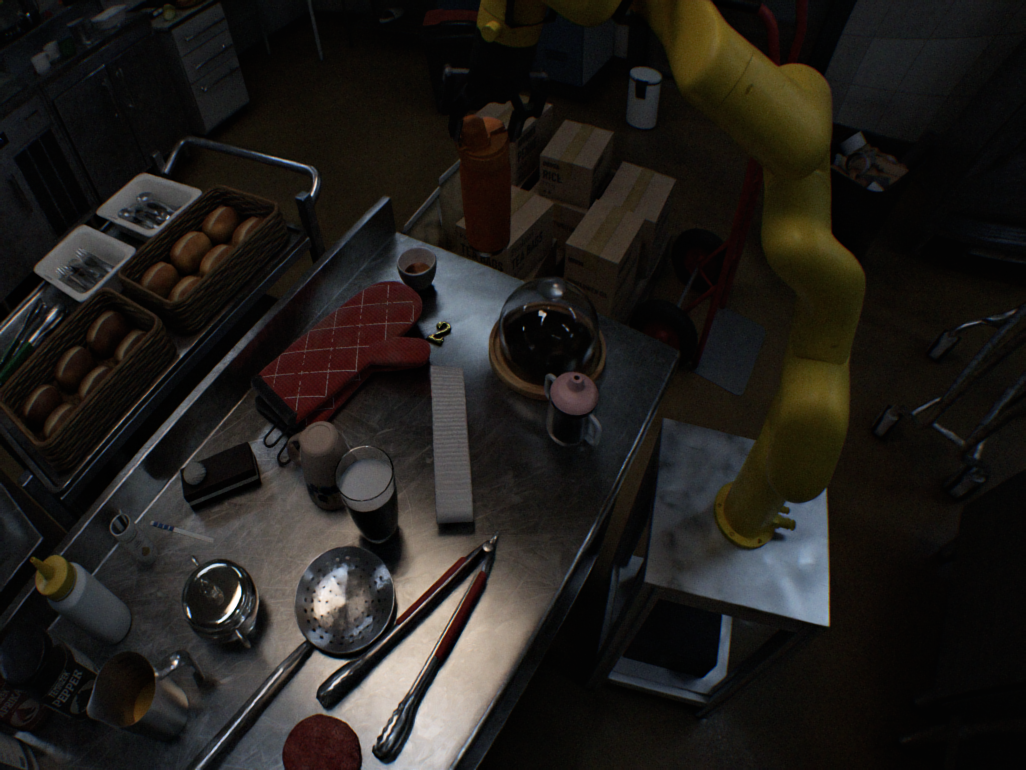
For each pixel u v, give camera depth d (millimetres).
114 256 1257
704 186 2487
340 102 3419
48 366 1093
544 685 1533
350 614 810
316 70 3765
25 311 1281
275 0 4017
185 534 926
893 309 1936
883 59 2215
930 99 2204
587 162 1890
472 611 785
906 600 1397
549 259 1971
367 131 3160
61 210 2854
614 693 1482
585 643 1569
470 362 1006
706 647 1260
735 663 1443
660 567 954
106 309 1154
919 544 1467
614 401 915
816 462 647
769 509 856
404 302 1046
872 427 1660
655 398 903
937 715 1237
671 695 1326
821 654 1389
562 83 3001
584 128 2008
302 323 1106
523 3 538
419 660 763
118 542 941
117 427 1007
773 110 466
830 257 512
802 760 1265
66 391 1091
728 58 462
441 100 701
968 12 2003
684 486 1020
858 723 1272
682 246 2055
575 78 2887
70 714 745
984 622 1094
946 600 1370
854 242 1801
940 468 1572
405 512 881
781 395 656
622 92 3039
